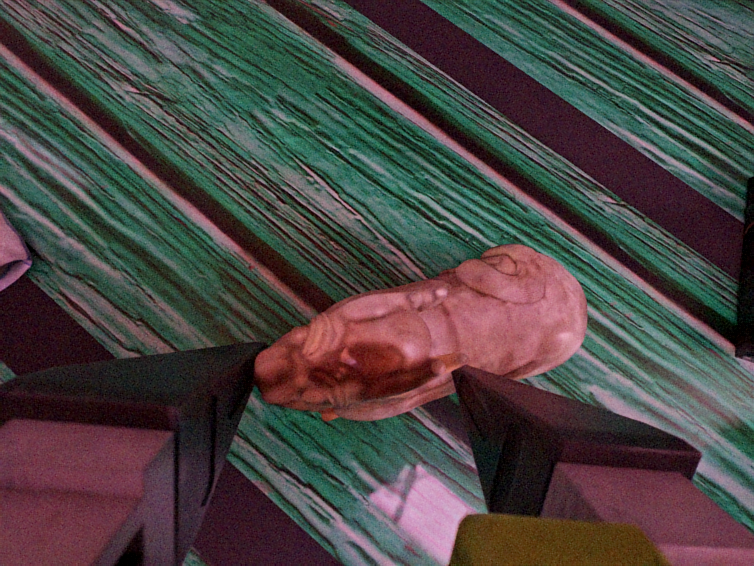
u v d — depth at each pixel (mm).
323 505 156
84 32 208
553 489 58
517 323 123
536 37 221
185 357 80
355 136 199
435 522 156
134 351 167
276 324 173
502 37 220
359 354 85
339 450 161
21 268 170
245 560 150
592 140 205
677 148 207
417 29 219
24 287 172
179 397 55
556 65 217
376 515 156
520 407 73
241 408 89
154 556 51
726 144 209
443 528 156
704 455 168
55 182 185
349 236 185
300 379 86
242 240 182
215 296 175
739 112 215
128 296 173
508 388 88
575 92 213
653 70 219
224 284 177
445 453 163
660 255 191
